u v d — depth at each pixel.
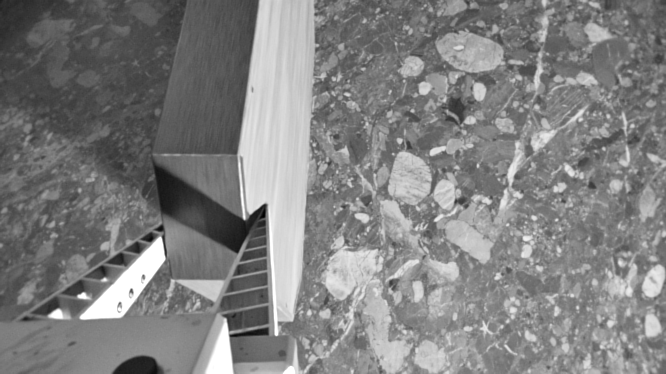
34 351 0.067
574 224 0.369
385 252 0.362
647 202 0.377
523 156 0.399
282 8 0.242
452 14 0.478
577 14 0.474
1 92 0.443
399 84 0.438
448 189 0.386
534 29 0.466
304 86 0.365
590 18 0.471
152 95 0.438
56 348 0.067
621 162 0.394
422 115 0.421
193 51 0.168
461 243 0.364
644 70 0.439
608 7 0.477
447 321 0.337
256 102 0.176
